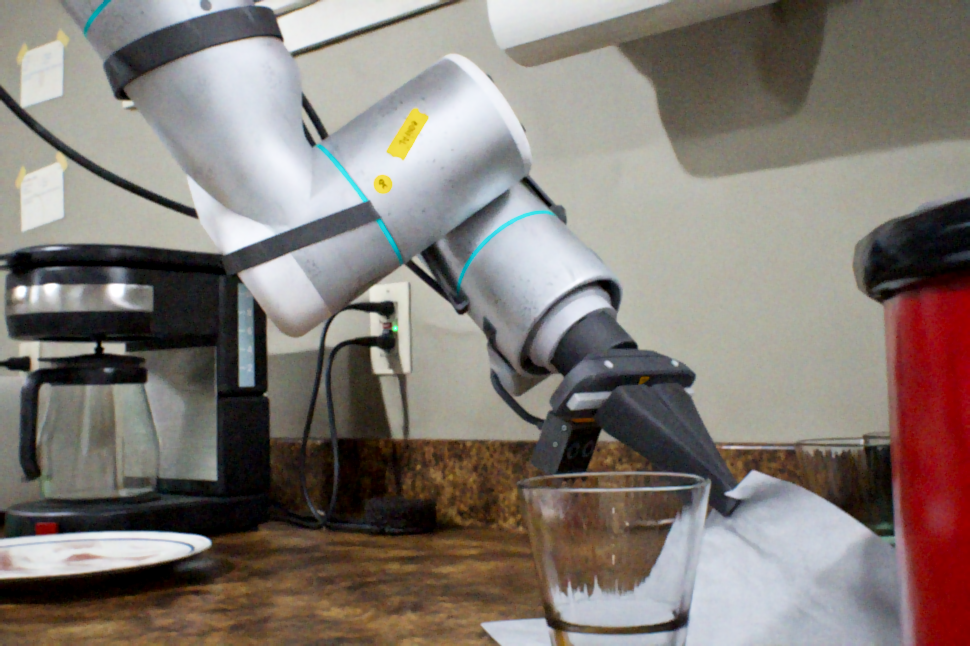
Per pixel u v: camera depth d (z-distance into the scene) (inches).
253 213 27.83
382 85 56.26
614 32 38.70
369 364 56.18
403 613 31.14
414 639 27.83
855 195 39.95
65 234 76.40
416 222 28.77
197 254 49.57
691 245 44.28
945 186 37.90
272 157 27.70
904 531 14.29
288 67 28.46
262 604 33.04
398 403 54.73
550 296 29.52
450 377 52.53
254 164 27.55
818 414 40.58
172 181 68.17
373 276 29.15
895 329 14.38
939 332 12.99
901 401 14.17
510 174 29.73
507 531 48.45
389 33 56.06
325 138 31.62
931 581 13.21
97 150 74.03
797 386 41.15
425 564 39.87
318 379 51.66
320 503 56.89
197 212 28.91
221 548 45.51
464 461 50.56
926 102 38.41
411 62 54.96
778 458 40.57
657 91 45.56
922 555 13.39
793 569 26.17
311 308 28.50
